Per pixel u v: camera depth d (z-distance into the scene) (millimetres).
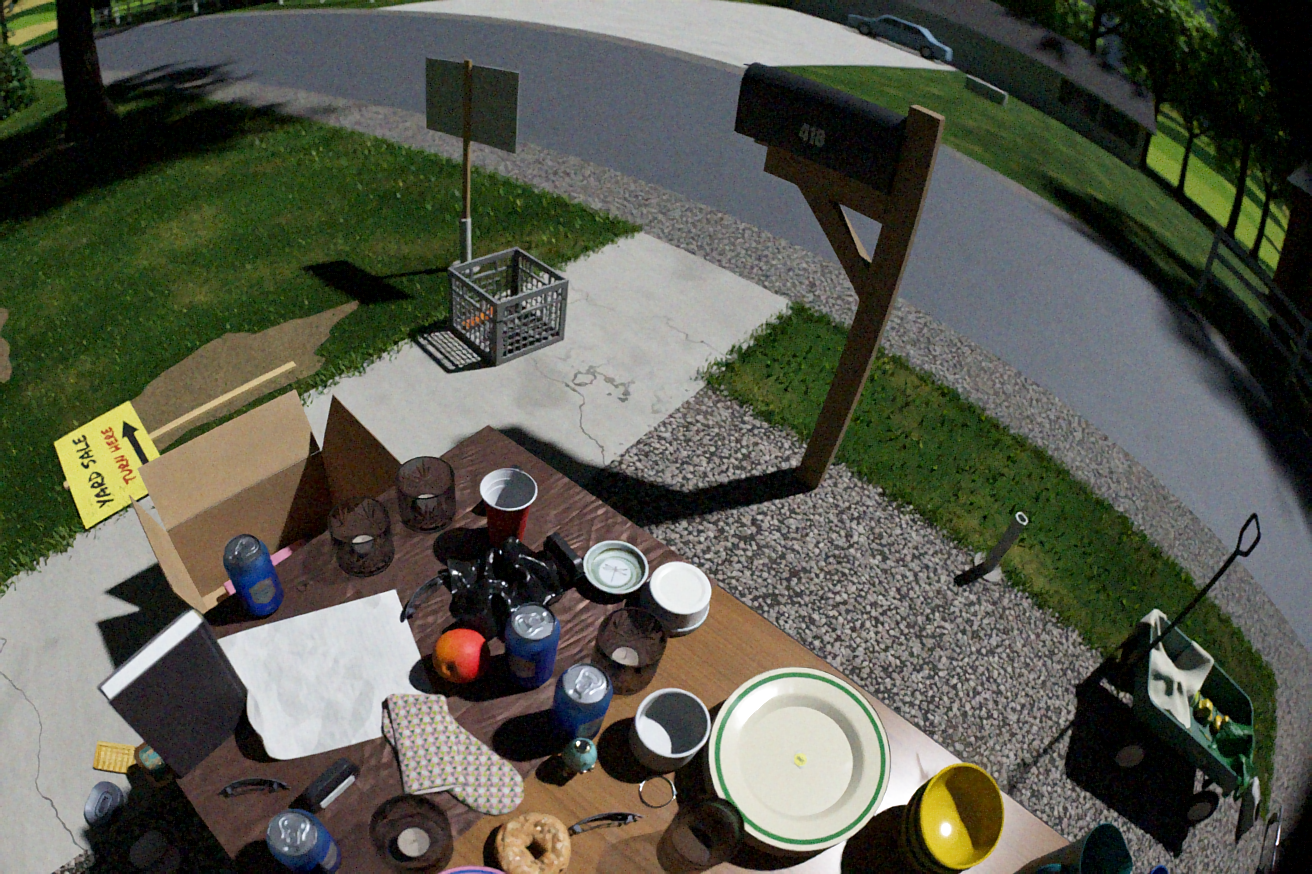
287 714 838
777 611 1814
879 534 2005
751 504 2103
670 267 3193
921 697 1576
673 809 749
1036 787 1301
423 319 2817
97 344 2774
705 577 940
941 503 2099
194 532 1684
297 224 3551
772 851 671
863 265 1628
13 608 1758
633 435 2325
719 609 960
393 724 823
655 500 2115
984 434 2379
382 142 4570
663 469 2211
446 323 2776
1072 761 1326
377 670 891
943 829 634
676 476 2189
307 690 865
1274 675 1182
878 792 689
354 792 766
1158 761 1209
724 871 684
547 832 711
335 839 720
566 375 2554
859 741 749
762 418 2401
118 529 2005
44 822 1294
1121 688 1457
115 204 4080
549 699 863
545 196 3787
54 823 1299
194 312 2919
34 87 8652
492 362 2597
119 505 2053
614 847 718
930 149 1274
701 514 2074
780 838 664
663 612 912
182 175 4363
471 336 2666
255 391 2490
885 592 1842
